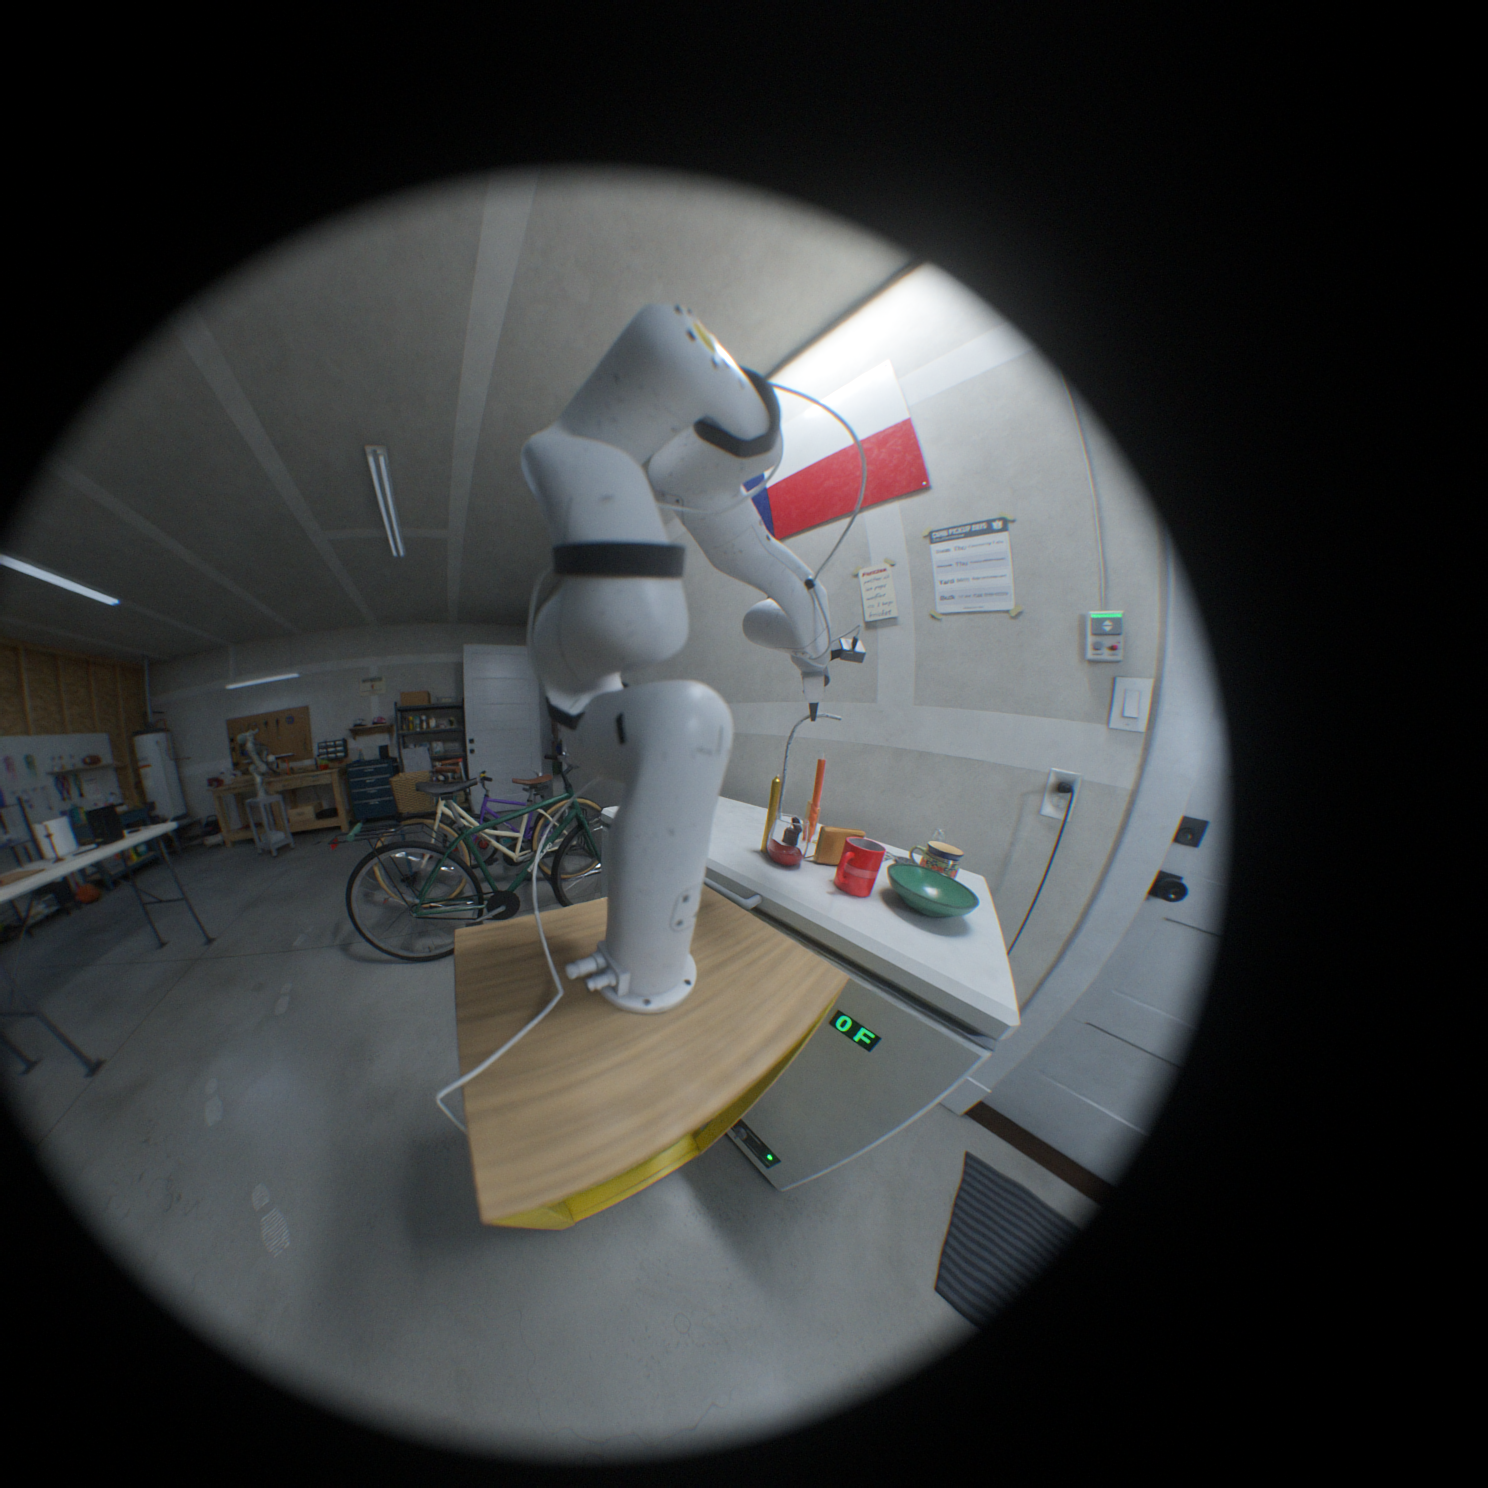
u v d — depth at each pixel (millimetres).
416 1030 863
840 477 424
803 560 687
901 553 396
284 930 1240
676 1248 242
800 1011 212
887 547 424
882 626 538
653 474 182
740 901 448
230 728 2337
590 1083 175
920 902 272
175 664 1613
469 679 3417
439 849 1168
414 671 3547
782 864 517
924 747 513
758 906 461
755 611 329
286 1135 334
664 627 159
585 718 253
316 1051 644
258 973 877
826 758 826
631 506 121
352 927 1415
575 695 265
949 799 461
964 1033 134
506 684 3651
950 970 178
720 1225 273
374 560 1726
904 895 303
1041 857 229
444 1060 763
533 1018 238
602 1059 196
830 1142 248
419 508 1276
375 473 831
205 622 1381
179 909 1059
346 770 3091
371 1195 288
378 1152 404
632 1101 158
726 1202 325
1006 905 305
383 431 607
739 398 73
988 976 142
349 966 1114
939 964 194
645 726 185
